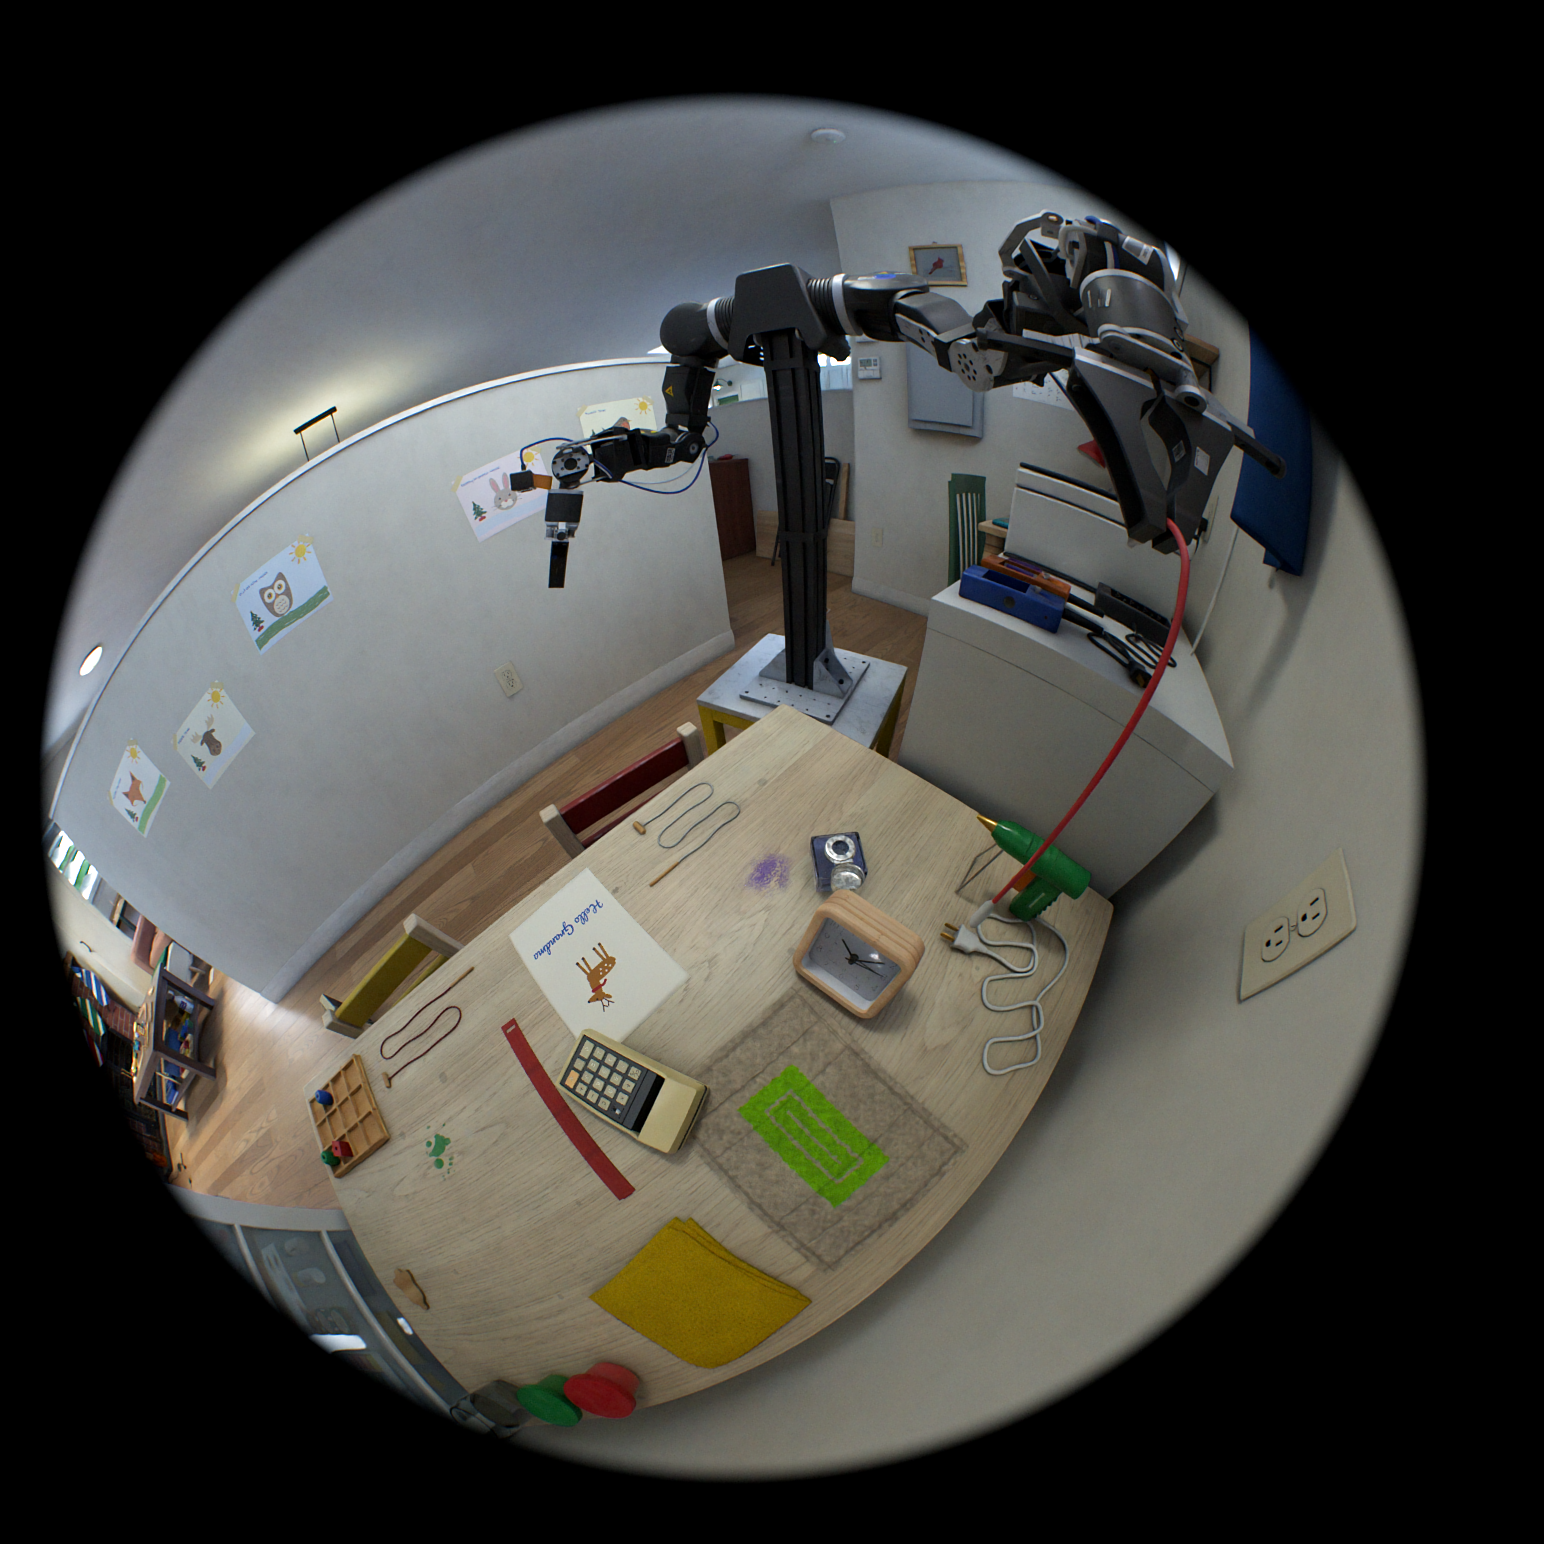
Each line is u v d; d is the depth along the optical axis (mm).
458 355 1291
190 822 364
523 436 719
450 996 359
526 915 432
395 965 418
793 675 767
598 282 992
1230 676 217
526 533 922
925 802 480
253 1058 497
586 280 925
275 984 707
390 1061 290
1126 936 310
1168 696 231
